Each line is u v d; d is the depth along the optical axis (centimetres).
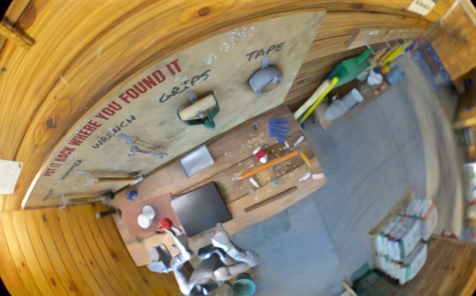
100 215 78.8
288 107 116.7
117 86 26.2
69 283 31.1
